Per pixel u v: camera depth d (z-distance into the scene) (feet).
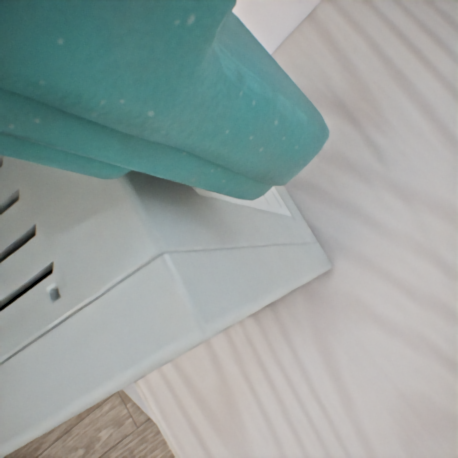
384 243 0.375
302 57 0.420
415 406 0.354
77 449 3.726
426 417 0.351
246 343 0.416
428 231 0.362
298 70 0.420
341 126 0.399
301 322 0.397
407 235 0.368
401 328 0.364
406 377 0.359
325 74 0.409
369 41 0.396
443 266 0.356
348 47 0.403
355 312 0.379
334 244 0.392
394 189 0.376
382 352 0.368
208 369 0.429
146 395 0.455
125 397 3.585
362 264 0.381
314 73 0.413
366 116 0.391
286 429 0.394
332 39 0.409
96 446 3.653
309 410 0.387
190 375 0.436
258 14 0.441
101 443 3.636
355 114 0.395
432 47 0.374
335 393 0.380
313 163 0.406
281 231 0.273
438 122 0.367
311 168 0.406
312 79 0.414
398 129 0.379
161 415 0.445
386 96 0.385
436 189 0.363
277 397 0.399
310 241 0.354
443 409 0.346
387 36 0.390
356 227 0.385
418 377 0.356
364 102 0.393
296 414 0.391
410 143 0.374
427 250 0.361
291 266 0.241
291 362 0.397
